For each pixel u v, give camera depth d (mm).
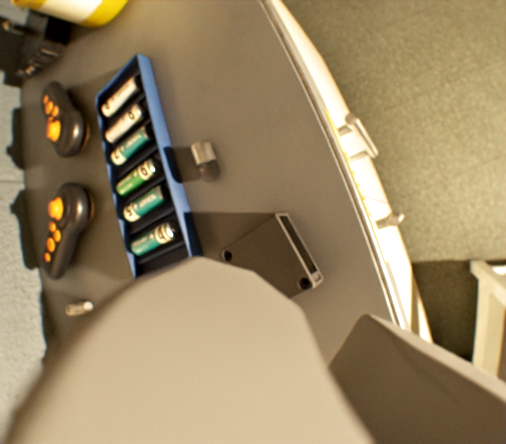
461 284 876
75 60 330
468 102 834
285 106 196
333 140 183
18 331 335
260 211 208
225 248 201
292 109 194
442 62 862
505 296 472
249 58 207
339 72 1042
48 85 313
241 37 210
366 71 994
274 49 198
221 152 221
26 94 419
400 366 54
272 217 184
